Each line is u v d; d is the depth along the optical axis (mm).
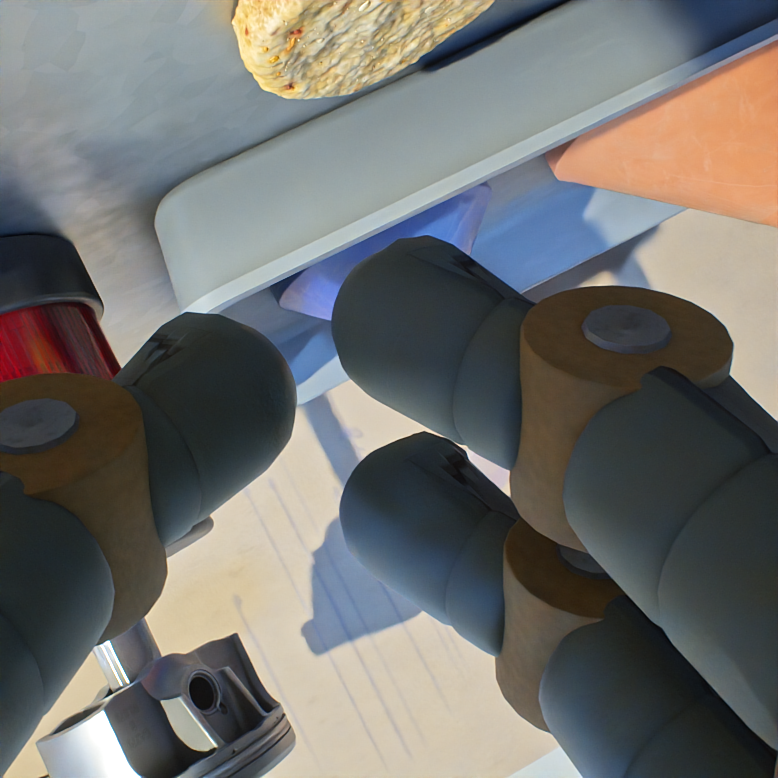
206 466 79
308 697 555
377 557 86
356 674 559
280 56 211
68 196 254
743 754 61
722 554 52
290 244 268
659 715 65
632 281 612
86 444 71
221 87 240
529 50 285
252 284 261
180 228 271
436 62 289
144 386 79
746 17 288
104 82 211
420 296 73
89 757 357
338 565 568
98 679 546
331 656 560
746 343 613
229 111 254
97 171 249
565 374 62
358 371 77
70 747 360
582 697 70
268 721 381
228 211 271
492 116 279
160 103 232
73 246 281
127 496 72
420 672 563
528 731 564
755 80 370
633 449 58
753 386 609
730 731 63
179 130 250
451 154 276
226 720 388
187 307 263
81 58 199
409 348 73
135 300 361
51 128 218
